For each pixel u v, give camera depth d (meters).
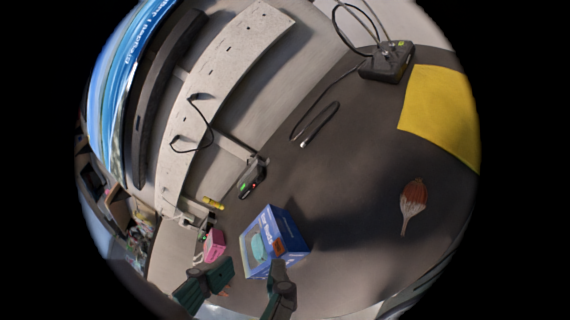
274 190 0.266
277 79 0.366
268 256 0.123
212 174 0.492
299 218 0.176
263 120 0.424
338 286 0.071
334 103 0.253
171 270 0.331
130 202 0.496
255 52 0.255
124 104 0.183
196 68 0.243
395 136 0.113
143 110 0.235
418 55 0.082
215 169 0.483
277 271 0.069
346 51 0.332
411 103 0.098
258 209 0.273
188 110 0.292
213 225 0.454
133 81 0.172
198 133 0.330
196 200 0.545
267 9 0.190
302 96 0.404
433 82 0.061
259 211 0.266
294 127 0.332
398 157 0.101
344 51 0.332
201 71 0.251
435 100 0.061
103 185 0.290
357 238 0.097
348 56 0.305
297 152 0.273
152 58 0.209
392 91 0.135
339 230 0.119
